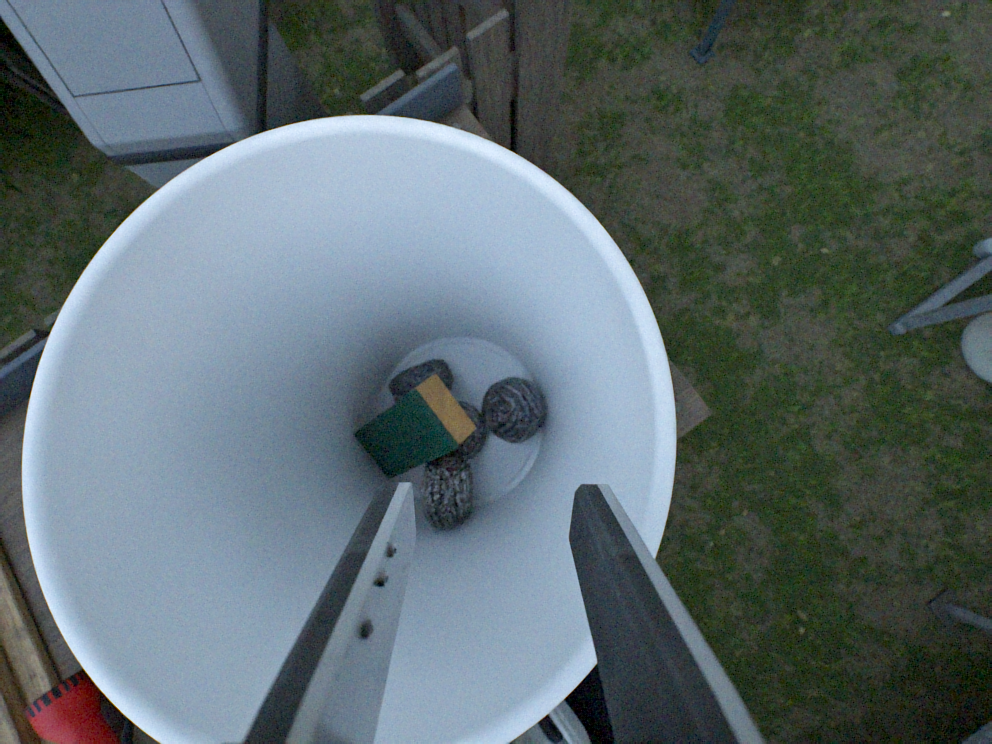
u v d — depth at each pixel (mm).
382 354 472
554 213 170
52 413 168
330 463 389
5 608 513
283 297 275
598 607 72
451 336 528
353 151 187
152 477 208
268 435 307
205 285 220
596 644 73
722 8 1219
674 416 146
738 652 1108
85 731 462
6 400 545
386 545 69
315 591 248
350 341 391
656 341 150
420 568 314
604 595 69
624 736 58
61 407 171
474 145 168
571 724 843
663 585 61
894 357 1176
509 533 332
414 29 1205
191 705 153
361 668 55
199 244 202
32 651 503
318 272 279
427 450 389
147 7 594
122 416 197
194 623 184
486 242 247
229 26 683
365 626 56
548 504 305
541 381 453
